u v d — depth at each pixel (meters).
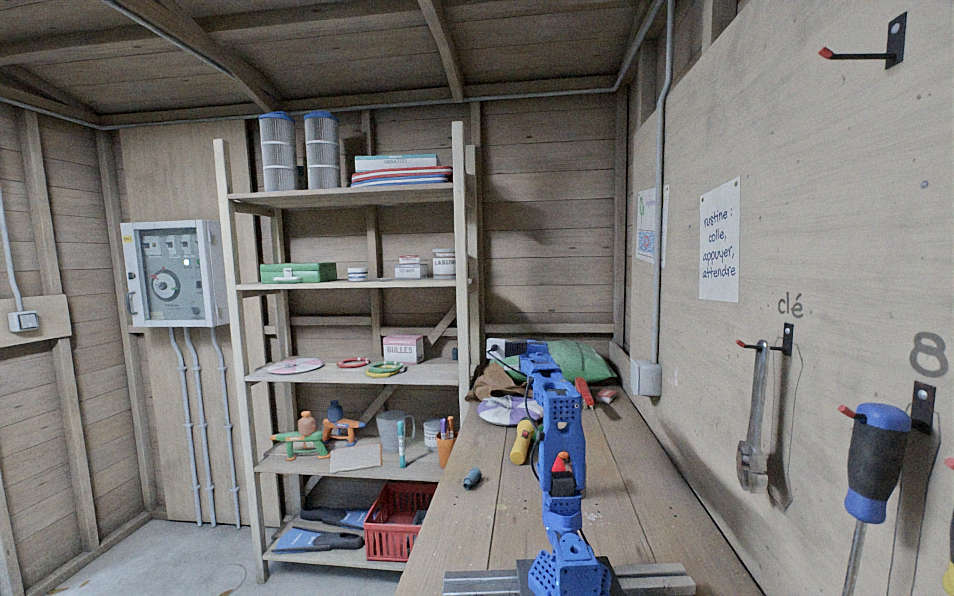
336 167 1.554
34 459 1.648
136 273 1.741
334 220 1.830
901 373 0.355
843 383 0.421
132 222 1.888
